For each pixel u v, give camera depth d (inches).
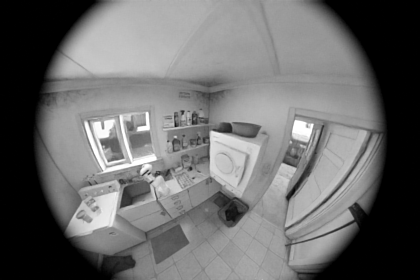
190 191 41.19
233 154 26.89
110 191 19.96
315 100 14.54
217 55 18.17
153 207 26.62
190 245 23.22
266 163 35.30
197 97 53.88
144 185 36.04
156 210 27.93
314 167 30.14
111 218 10.92
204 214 45.89
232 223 37.91
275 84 25.25
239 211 43.09
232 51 15.54
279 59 13.29
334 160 14.67
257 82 31.15
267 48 10.96
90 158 16.23
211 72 30.71
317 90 13.01
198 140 58.35
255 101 35.12
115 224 10.57
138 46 9.38
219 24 7.48
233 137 27.75
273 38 7.79
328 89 9.87
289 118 23.94
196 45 13.69
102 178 20.56
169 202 32.50
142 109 32.59
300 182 50.18
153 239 21.36
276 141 30.43
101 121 20.43
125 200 22.62
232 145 28.20
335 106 9.32
